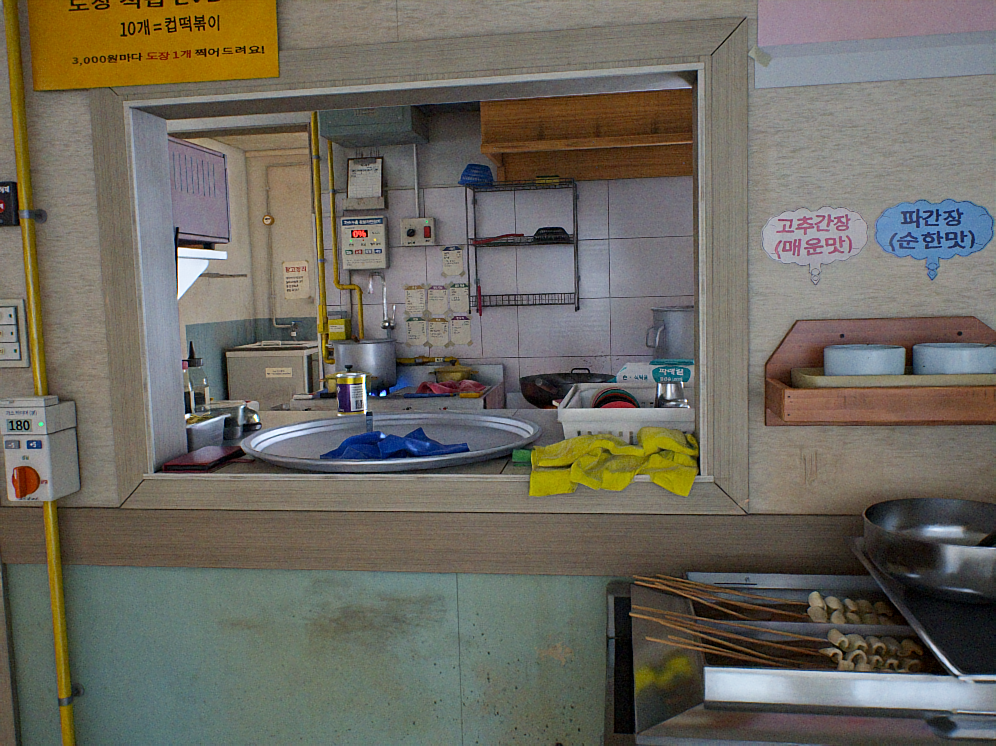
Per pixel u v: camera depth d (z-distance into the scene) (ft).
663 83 4.376
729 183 4.123
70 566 4.907
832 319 4.122
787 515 4.249
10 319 4.755
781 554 4.268
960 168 4.011
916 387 3.674
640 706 2.994
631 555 4.380
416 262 12.114
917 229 4.060
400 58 4.298
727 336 4.194
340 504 4.576
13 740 5.019
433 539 4.529
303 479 4.580
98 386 4.772
